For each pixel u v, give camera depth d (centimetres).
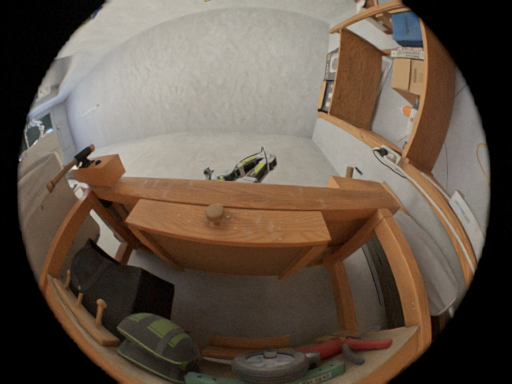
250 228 23.4
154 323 10.8
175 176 114.9
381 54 35.9
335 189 34.0
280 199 29.5
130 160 137.9
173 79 146.5
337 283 39.7
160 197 26.8
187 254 31.0
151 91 151.4
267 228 23.7
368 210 29.0
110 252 47.1
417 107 16.7
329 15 55.7
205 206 26.6
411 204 46.9
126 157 145.4
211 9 67.4
